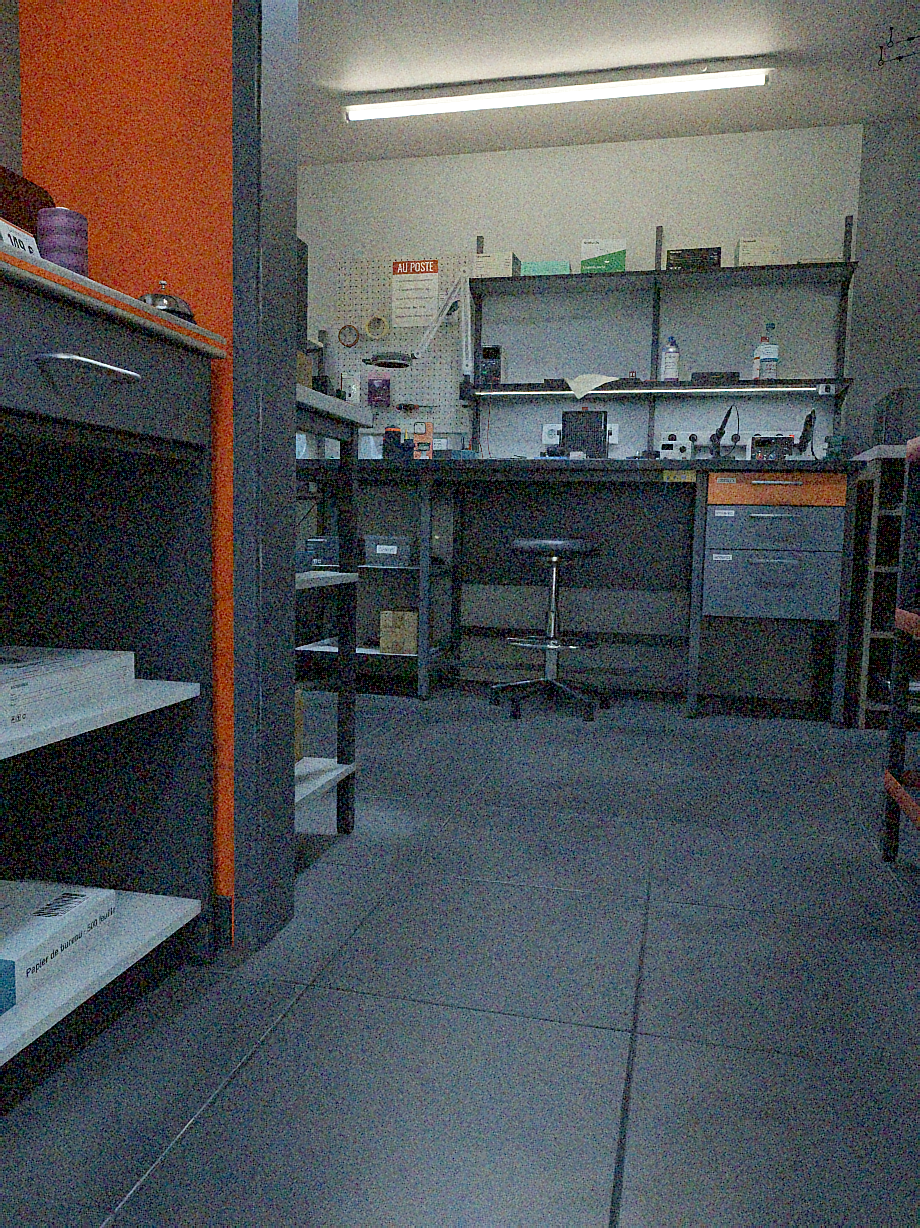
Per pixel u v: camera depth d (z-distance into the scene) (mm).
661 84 3079
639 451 3543
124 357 1063
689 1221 860
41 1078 1049
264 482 1334
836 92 3213
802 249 3536
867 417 3534
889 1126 1006
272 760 1401
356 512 1886
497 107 3382
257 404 1311
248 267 1289
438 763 2540
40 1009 1020
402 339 3913
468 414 3875
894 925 1533
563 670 3593
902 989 1315
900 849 1913
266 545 1349
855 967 1379
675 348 3465
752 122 3459
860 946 1451
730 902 1615
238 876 1378
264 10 1271
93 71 1330
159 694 1202
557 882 1690
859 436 3546
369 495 4030
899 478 3439
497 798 2218
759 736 2979
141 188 1329
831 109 3340
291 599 1444
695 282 3556
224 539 1347
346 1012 1219
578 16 2777
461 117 3470
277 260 1344
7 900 1185
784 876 1746
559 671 3597
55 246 967
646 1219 861
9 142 1342
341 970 1335
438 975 1326
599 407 3766
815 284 3536
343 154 3836
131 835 1346
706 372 3449
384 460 3356
